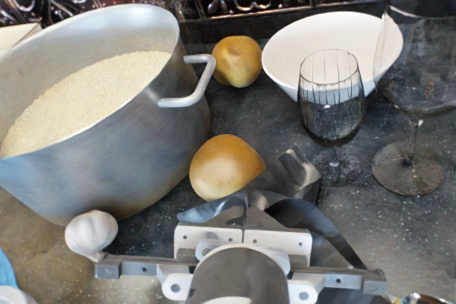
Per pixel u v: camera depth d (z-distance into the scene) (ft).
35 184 1.149
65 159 1.086
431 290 0.971
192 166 1.240
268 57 1.556
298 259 0.682
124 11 1.670
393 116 1.441
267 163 1.421
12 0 2.296
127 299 1.154
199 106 1.486
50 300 1.217
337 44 1.688
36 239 1.422
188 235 0.695
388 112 1.462
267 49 1.568
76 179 1.154
